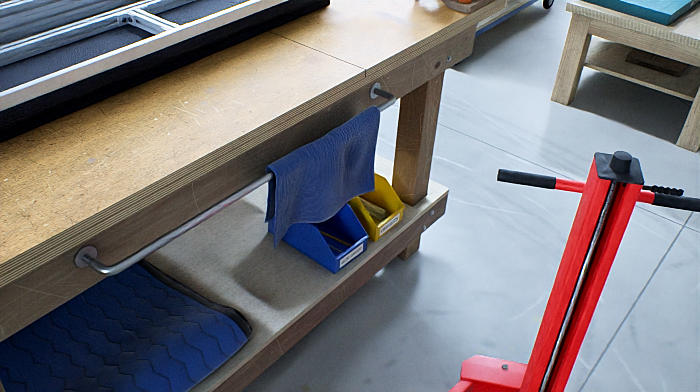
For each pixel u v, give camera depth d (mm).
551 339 1154
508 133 2985
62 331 1573
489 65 3540
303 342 1967
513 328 2050
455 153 2832
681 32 2719
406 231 2075
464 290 2173
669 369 1950
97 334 1587
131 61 1237
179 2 1459
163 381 1462
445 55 1795
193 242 1939
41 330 1554
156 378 1459
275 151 1366
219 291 1786
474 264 2276
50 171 1070
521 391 1314
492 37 3841
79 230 979
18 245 927
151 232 1174
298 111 1287
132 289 1704
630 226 2485
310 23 1602
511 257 2314
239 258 1894
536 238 2403
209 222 2015
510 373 1795
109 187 1044
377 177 2047
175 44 1306
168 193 1095
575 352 1160
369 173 1556
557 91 3210
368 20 1634
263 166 1354
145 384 1444
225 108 1258
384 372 1893
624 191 968
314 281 1833
